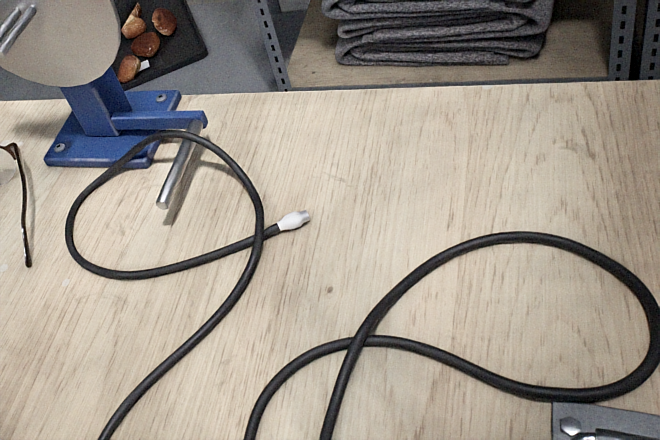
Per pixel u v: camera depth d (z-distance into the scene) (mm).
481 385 406
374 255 494
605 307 413
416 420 405
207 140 590
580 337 406
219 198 587
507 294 439
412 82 1732
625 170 472
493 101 557
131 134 671
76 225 625
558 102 534
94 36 573
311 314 478
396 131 571
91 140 687
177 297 528
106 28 562
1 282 607
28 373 526
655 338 385
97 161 663
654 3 1379
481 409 397
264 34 1778
